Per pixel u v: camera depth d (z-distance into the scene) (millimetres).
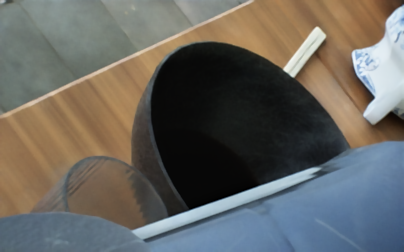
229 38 895
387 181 61
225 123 784
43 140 716
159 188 655
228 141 788
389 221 59
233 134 787
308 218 59
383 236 59
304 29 968
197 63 748
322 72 949
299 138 787
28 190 686
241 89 778
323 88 937
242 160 790
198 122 776
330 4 1016
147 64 818
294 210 60
